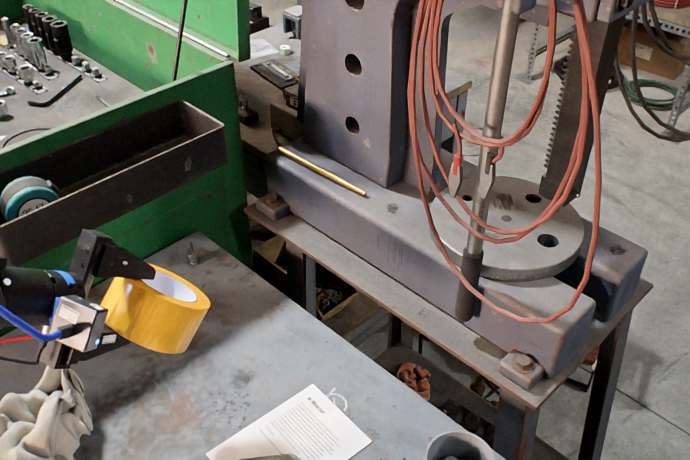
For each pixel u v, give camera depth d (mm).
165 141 1203
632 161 3117
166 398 1012
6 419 917
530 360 1023
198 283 1197
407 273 1148
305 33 1247
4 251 942
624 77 3739
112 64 1559
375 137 1173
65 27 1559
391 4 1020
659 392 2138
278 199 1317
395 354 1774
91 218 1018
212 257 1248
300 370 1054
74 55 1582
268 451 945
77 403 940
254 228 2252
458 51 3957
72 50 1597
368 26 1072
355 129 1223
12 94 1486
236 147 1336
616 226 2760
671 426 2043
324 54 1172
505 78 816
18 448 876
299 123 1472
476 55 3921
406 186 1222
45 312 708
